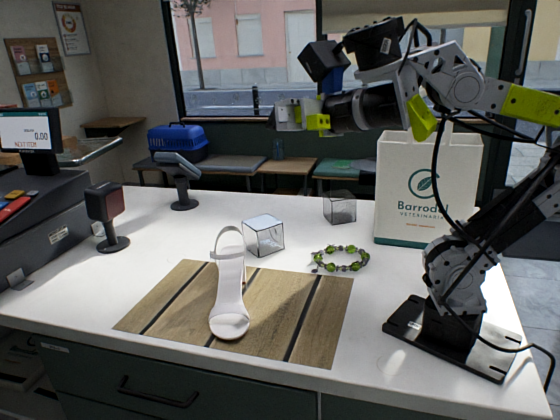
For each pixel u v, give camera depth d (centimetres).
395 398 60.0
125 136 403.3
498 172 318.9
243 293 84.4
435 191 52.7
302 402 65.9
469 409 56.9
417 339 67.6
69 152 208.9
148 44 354.5
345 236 106.3
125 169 420.9
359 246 100.9
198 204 132.1
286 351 68.0
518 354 64.5
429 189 90.9
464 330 62.4
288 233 109.6
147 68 364.7
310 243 103.7
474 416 57.2
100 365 78.4
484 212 61.4
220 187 399.4
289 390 65.6
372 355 66.2
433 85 48.2
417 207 93.7
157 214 126.7
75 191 108.0
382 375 62.1
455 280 55.2
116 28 356.7
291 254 98.9
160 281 90.3
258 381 67.5
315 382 63.5
